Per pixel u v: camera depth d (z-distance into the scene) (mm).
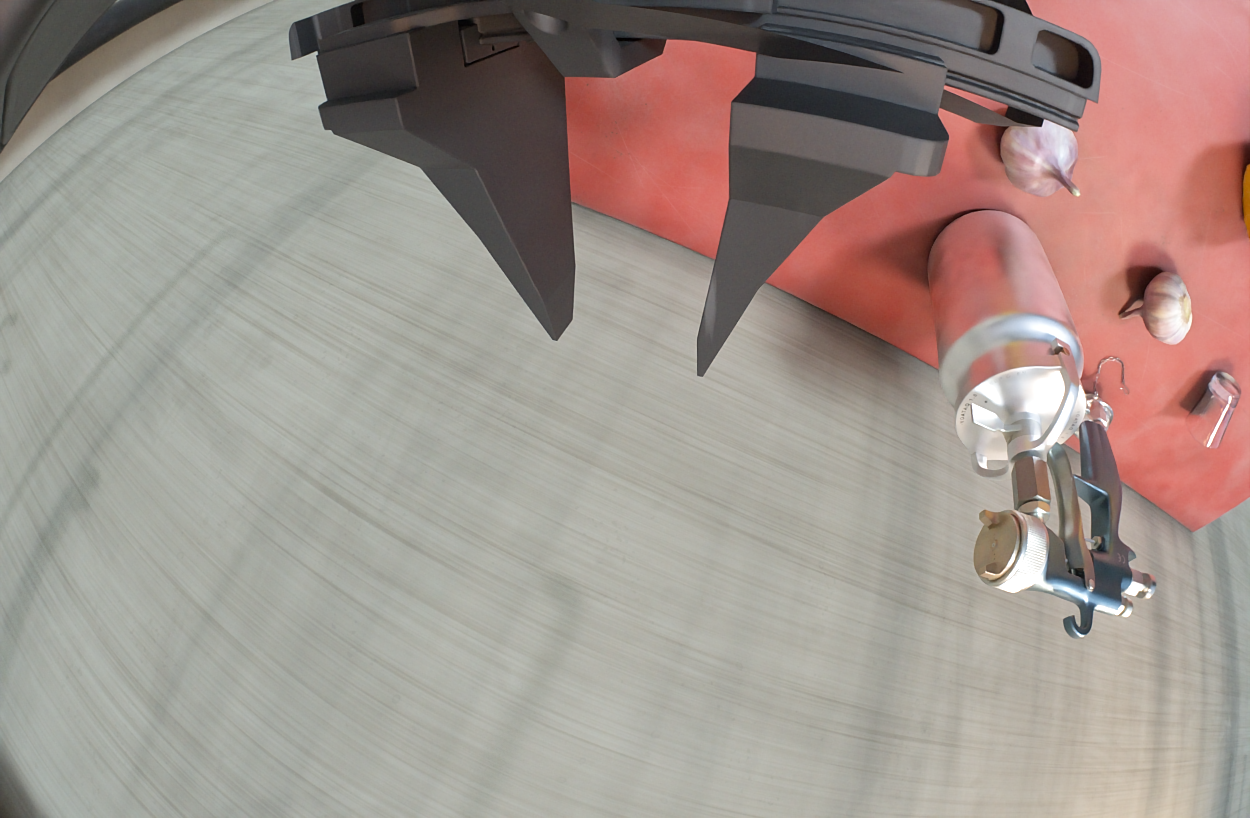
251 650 188
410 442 280
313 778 163
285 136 425
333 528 240
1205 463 327
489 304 351
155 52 517
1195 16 116
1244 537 441
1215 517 361
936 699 251
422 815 170
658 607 260
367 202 386
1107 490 202
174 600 184
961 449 374
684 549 282
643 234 430
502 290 361
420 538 251
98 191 326
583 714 219
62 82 336
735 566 282
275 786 152
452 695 210
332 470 258
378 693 199
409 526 253
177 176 362
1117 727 242
